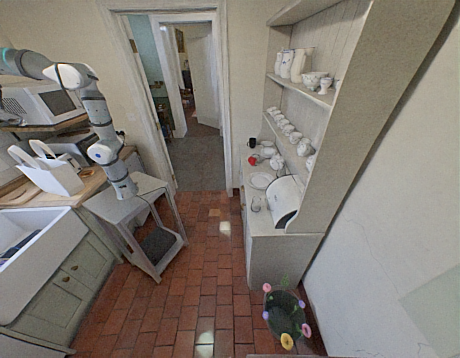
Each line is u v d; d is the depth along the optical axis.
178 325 1.354
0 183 1.349
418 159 0.526
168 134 4.033
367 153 0.667
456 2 0.439
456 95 0.447
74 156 1.559
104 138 1.040
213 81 4.124
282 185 1.118
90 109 0.918
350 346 0.882
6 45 1.432
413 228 0.549
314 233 0.987
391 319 0.647
